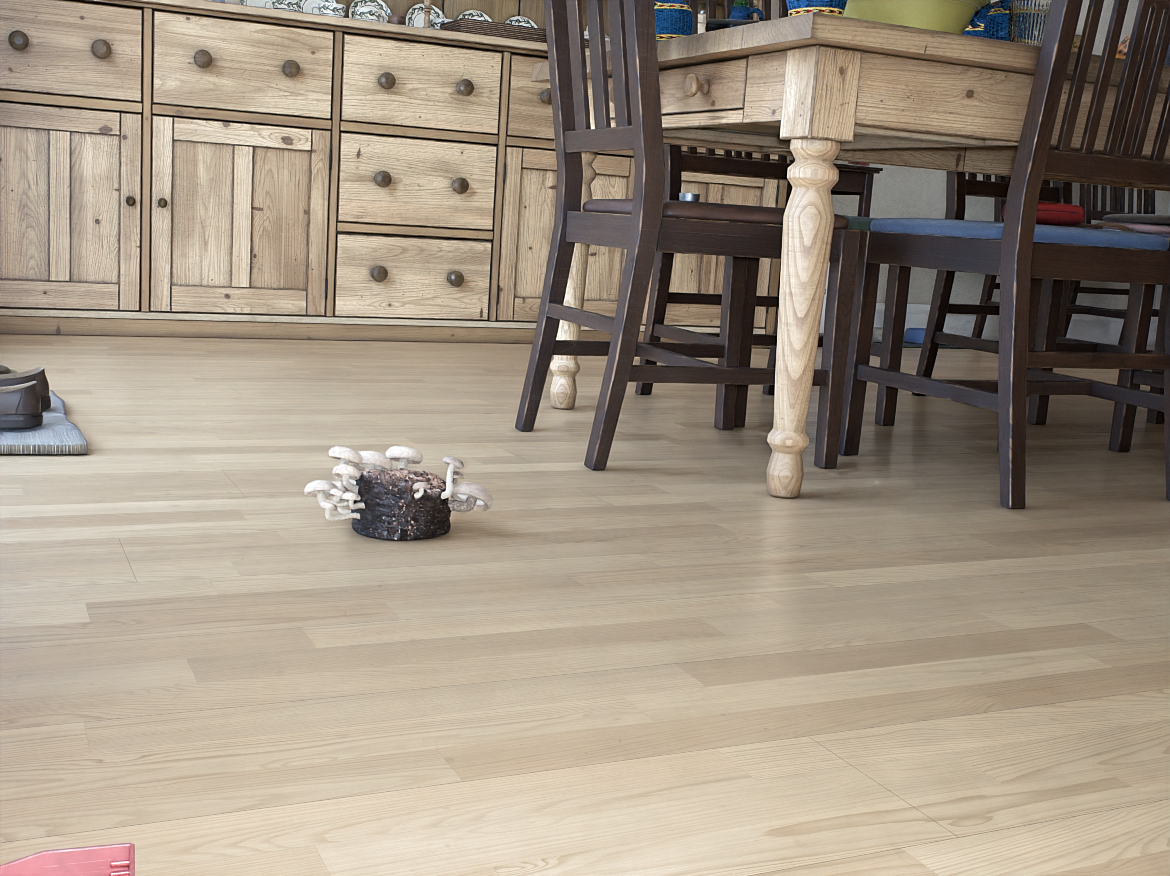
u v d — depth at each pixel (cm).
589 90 275.8
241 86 381.5
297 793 98.2
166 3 366.6
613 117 265.6
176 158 378.5
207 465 211.8
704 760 109.2
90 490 189.4
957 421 319.7
